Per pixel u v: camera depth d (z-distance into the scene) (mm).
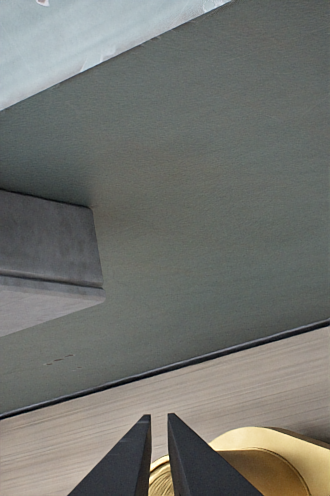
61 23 246
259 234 384
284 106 279
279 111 281
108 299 436
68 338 491
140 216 344
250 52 246
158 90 257
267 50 247
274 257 417
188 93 262
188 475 243
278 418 559
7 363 521
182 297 453
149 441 267
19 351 500
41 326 461
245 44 242
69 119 265
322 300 502
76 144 280
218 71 253
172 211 344
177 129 282
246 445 518
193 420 586
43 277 304
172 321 493
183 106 268
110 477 243
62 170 296
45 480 637
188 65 247
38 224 307
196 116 276
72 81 245
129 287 424
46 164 290
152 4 233
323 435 545
